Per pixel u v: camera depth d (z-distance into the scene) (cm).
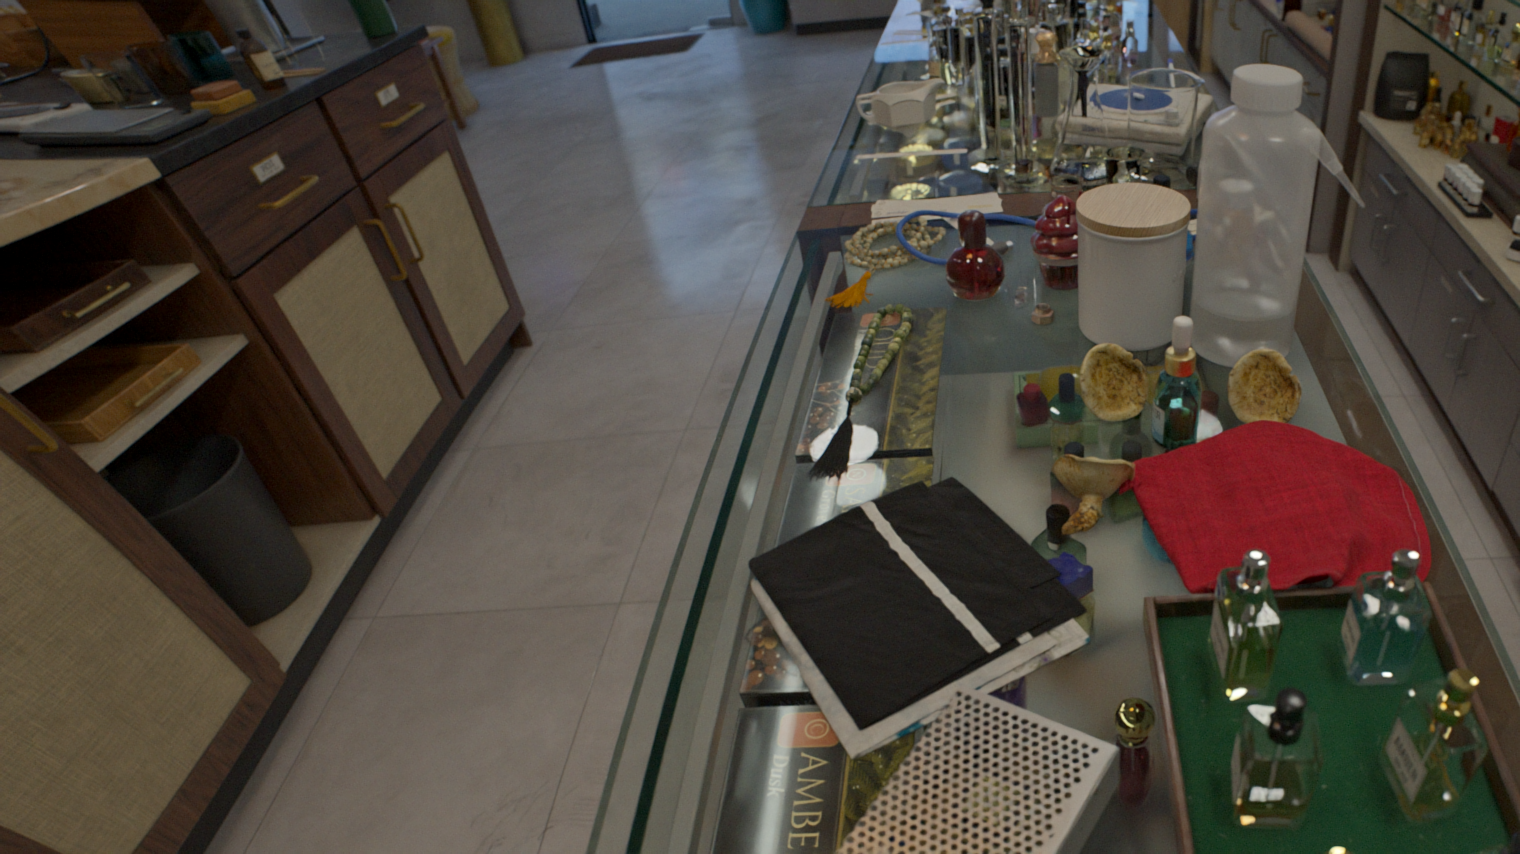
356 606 181.7
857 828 46.3
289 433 165.6
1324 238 285.3
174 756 129.4
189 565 135.3
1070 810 47.1
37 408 131.0
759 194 328.6
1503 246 183.1
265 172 149.4
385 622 178.4
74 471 116.0
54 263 136.5
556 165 367.6
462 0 502.0
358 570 184.5
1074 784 48.2
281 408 161.3
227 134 140.3
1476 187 190.8
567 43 529.4
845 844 45.6
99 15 162.8
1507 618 179.5
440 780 151.6
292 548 165.0
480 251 224.6
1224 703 55.8
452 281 212.2
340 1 470.7
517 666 170.5
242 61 172.5
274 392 158.6
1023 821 46.7
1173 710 55.5
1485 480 199.2
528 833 145.0
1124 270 78.0
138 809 122.9
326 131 164.4
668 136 384.2
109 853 118.3
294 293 158.0
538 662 171.3
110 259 136.8
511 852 142.3
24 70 167.7
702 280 280.4
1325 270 280.7
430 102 198.0
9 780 107.2
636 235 308.1
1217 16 402.0
